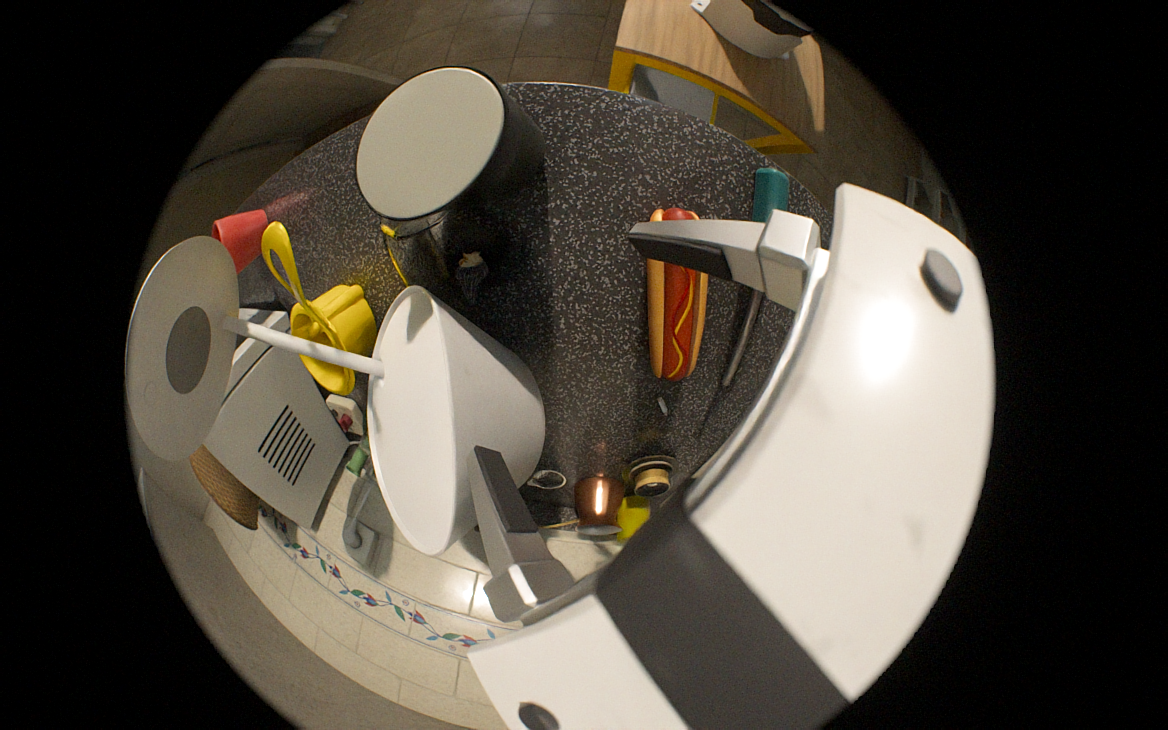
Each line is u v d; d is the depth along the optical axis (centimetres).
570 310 21.7
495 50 29.2
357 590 24.2
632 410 28.6
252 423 16.0
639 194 14.4
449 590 31.8
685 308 16.9
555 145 12.4
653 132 10.5
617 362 24.7
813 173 39.9
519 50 30.4
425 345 13.5
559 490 43.7
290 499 22.9
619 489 38.4
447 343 11.3
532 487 44.0
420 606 27.3
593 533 38.2
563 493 44.4
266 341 11.2
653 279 16.4
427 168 6.9
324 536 29.1
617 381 26.2
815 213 9.9
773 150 20.8
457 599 30.9
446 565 35.6
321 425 34.6
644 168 12.8
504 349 18.8
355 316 20.3
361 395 33.8
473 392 12.1
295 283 7.5
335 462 39.0
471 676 18.4
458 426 10.5
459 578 34.3
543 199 15.6
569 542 44.3
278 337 12.1
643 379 25.6
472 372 12.5
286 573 16.8
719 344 21.7
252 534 16.4
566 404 29.1
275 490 19.4
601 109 9.8
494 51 29.6
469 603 30.9
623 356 24.1
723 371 23.6
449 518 11.5
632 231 6.1
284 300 21.8
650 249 6.0
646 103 8.7
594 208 15.7
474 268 17.9
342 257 18.4
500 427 13.8
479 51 28.4
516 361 19.3
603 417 29.9
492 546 5.0
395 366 17.0
